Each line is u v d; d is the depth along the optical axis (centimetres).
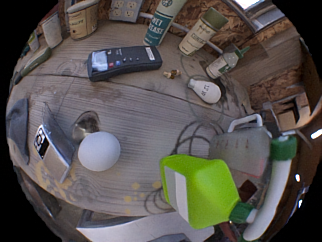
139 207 16.3
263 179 299.9
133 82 21.3
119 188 15.9
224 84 36.7
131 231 17.2
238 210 5.3
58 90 13.3
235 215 5.1
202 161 13.4
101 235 11.6
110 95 18.8
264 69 28.6
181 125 24.2
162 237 19.1
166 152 21.5
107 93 18.6
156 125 21.7
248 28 17.2
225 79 38.2
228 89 37.3
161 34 20.7
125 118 19.4
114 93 19.2
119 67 17.3
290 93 34.9
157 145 21.0
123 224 17.3
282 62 17.0
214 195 7.7
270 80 38.2
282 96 45.0
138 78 22.0
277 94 46.7
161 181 19.7
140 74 22.4
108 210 13.3
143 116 20.9
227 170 10.3
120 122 18.8
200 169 10.3
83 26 12.2
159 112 22.5
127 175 17.3
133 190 16.9
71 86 15.1
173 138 22.7
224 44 30.8
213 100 24.8
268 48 17.2
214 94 23.8
